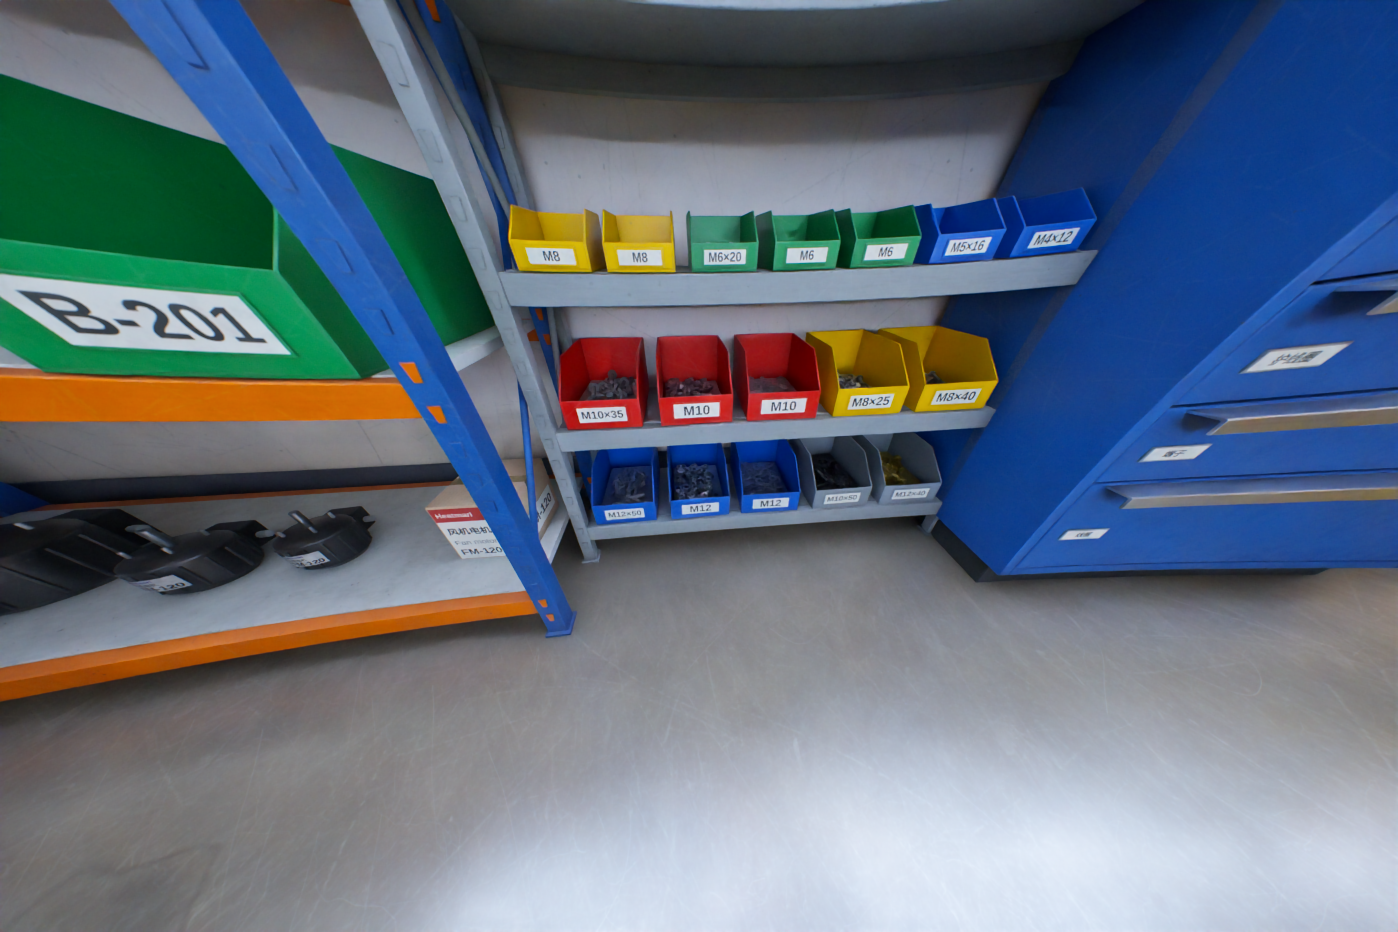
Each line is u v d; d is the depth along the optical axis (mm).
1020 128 678
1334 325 456
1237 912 462
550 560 717
